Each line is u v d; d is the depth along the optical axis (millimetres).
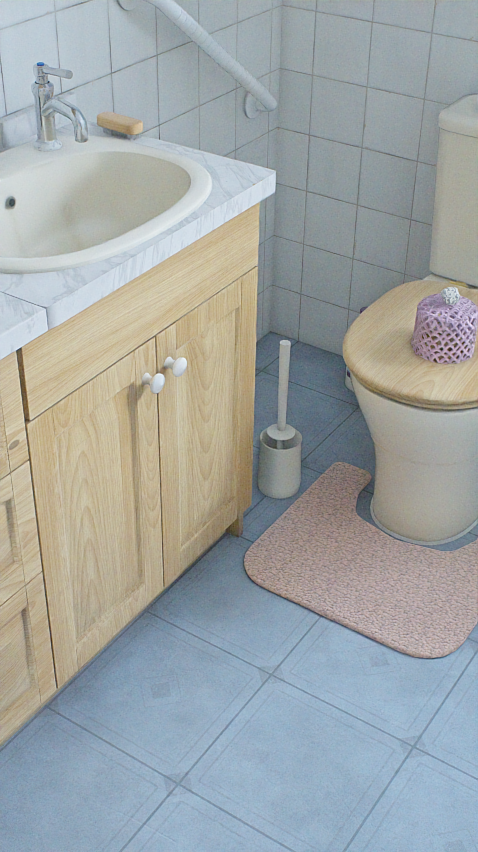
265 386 2919
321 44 2626
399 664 2123
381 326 2248
